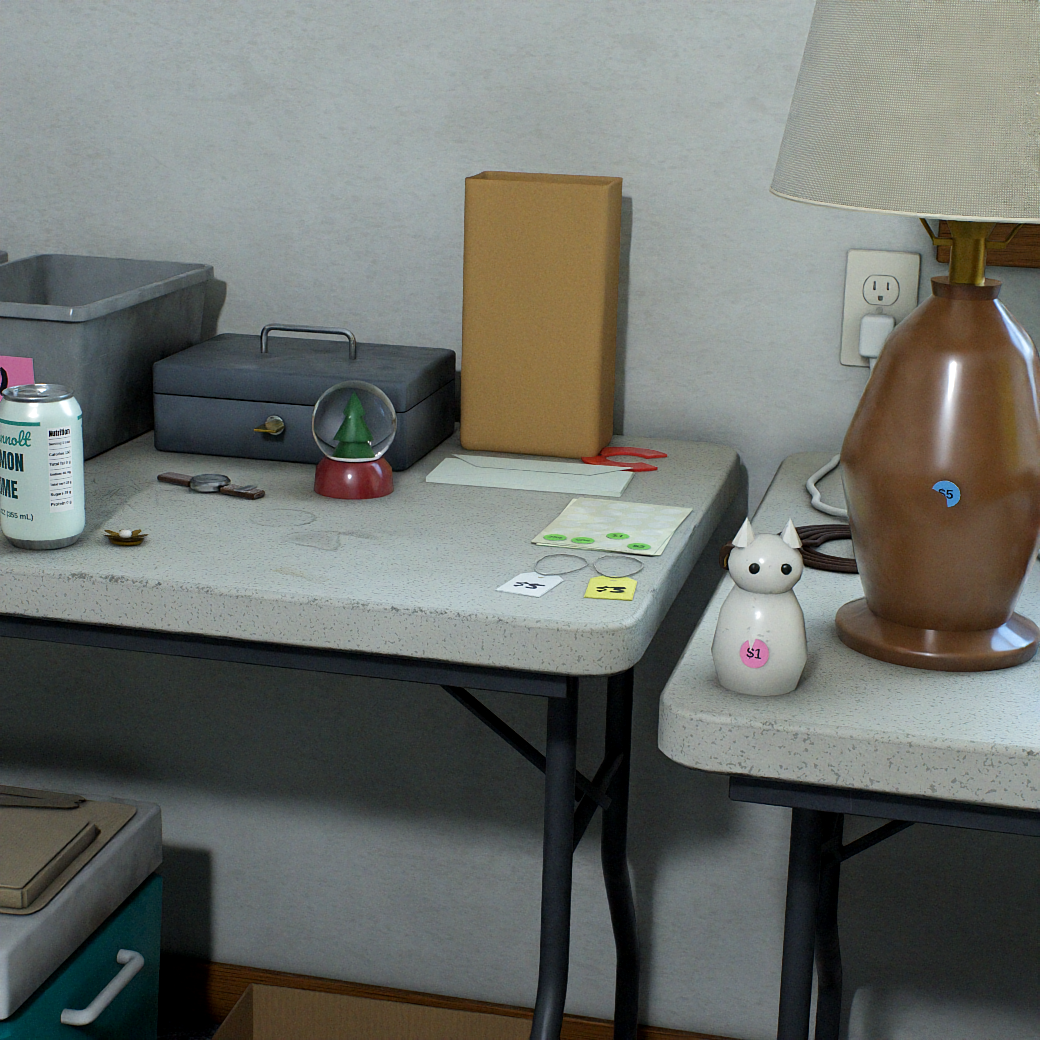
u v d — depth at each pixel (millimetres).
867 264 1941
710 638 1413
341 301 2086
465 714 2169
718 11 1921
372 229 2058
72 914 1836
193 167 2089
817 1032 2066
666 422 2034
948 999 2116
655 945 2183
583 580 1539
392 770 2207
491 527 1678
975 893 2079
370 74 2018
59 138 2117
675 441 2002
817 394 1990
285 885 2276
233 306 2116
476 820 2197
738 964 2164
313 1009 2030
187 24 2052
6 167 2140
